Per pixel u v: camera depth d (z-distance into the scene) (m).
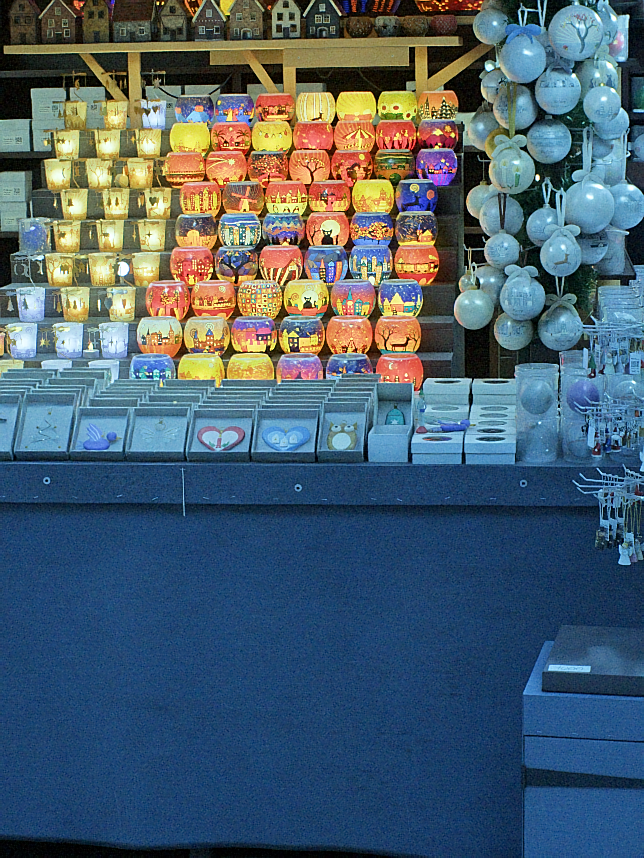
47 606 4.130
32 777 4.210
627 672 3.600
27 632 4.146
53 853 4.354
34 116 6.684
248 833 4.183
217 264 4.962
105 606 4.113
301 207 5.159
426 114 5.422
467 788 4.092
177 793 4.170
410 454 4.075
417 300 4.803
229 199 5.157
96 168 5.315
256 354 4.700
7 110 6.930
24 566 4.119
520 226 4.408
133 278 5.087
